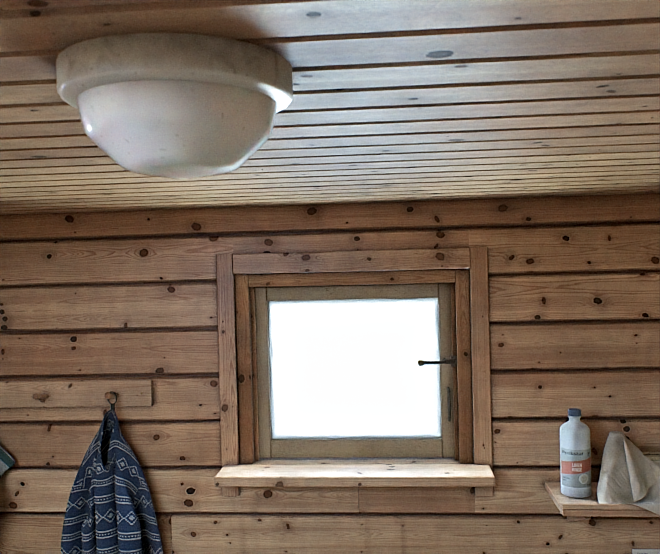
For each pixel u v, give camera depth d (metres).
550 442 2.054
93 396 2.147
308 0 0.491
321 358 2.176
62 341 2.172
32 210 2.062
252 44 0.581
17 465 2.190
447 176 1.505
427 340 2.148
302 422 2.184
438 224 2.073
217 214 2.127
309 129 0.951
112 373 2.161
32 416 2.183
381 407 2.163
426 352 2.149
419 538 2.089
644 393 2.030
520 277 2.055
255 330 2.157
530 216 2.050
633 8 0.521
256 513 2.146
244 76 0.577
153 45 0.548
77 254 2.164
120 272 2.154
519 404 2.060
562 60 0.654
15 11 0.506
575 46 0.612
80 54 0.566
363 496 2.101
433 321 2.146
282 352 2.186
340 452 2.157
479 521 2.073
